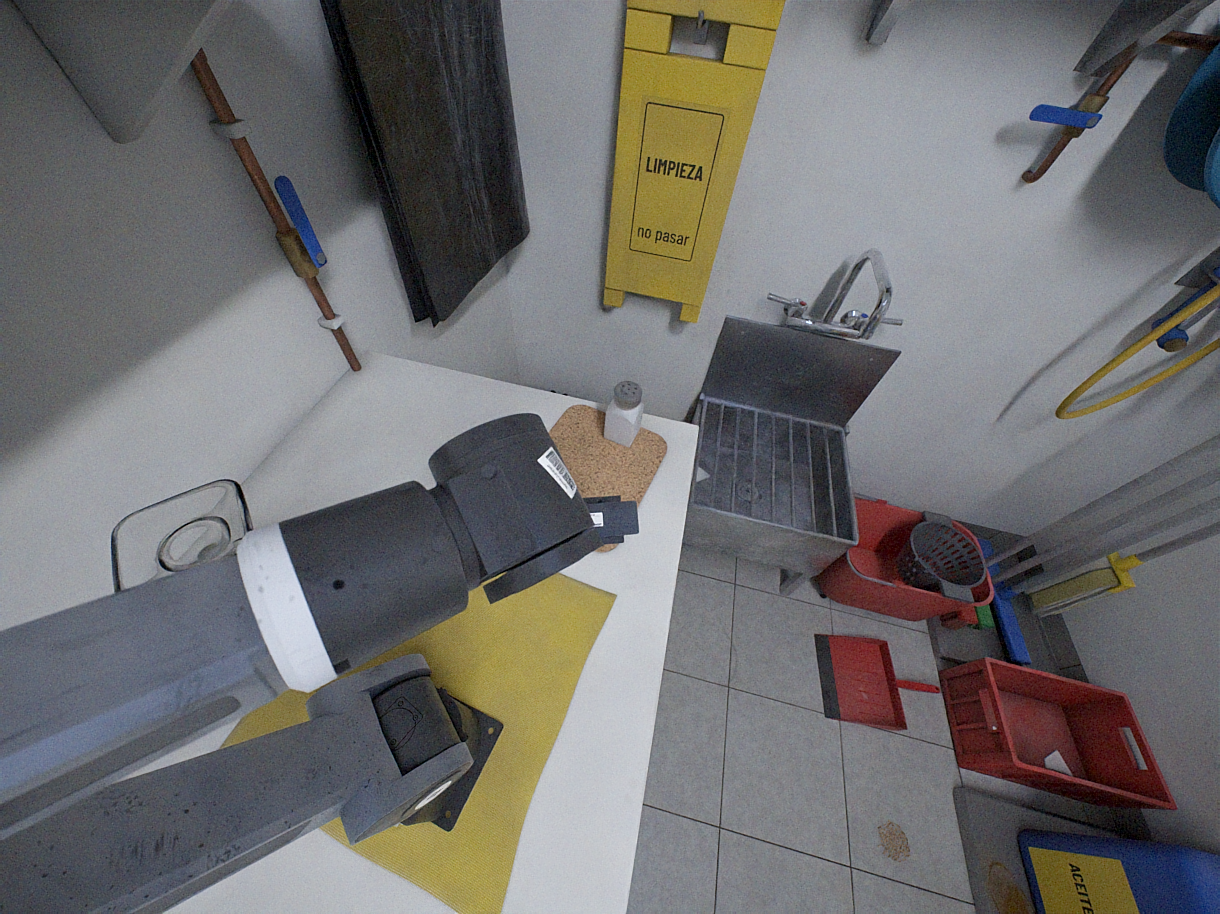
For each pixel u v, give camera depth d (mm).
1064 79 725
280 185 486
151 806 192
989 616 1417
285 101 522
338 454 617
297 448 618
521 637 486
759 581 1515
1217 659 1050
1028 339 1064
